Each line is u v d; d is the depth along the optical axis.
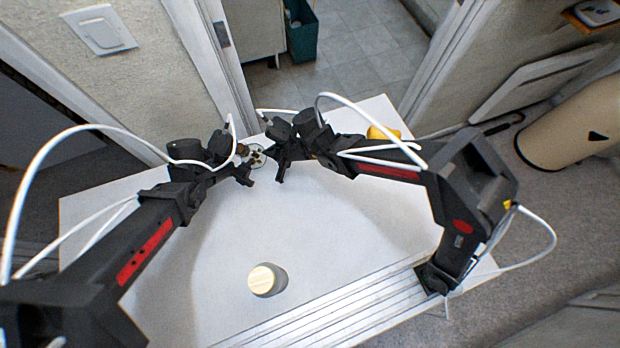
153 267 0.650
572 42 1.263
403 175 0.354
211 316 0.607
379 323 0.576
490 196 0.291
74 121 1.454
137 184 0.741
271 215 0.709
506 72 1.288
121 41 0.498
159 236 0.349
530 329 1.257
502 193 0.293
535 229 1.509
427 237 0.690
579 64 1.332
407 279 0.609
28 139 1.412
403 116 1.372
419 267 0.615
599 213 1.555
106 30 0.470
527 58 1.236
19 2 0.405
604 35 1.328
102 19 0.451
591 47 1.286
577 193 1.606
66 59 0.502
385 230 0.696
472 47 0.981
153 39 0.529
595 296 1.298
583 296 1.327
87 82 0.557
